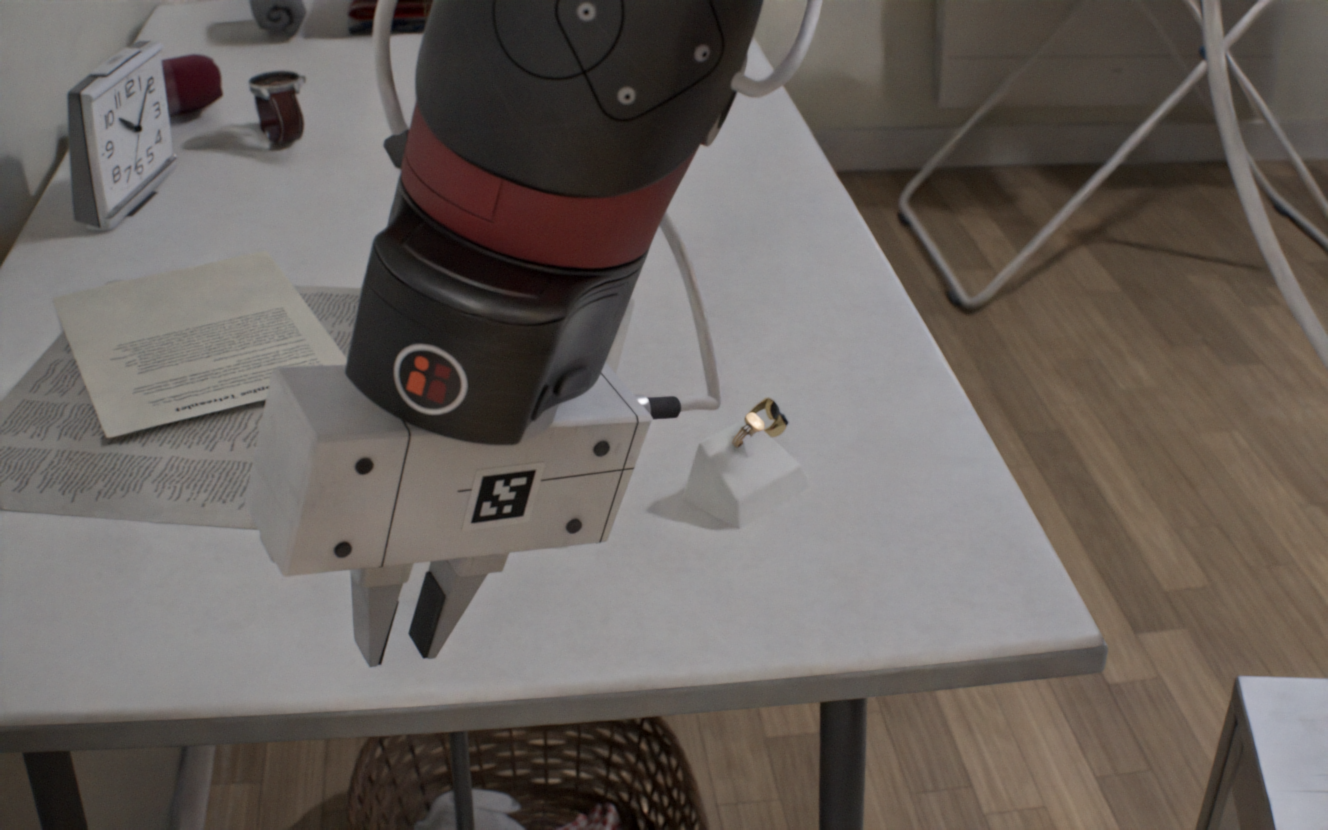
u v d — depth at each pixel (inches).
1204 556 81.60
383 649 23.10
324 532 20.37
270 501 20.66
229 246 41.89
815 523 30.51
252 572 29.00
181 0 73.16
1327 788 31.51
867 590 28.62
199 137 49.37
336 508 20.23
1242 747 33.97
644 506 31.03
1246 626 76.26
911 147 128.53
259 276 40.14
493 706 26.18
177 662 26.64
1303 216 122.25
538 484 21.91
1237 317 106.25
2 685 25.91
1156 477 88.44
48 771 30.20
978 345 102.41
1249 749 33.09
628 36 17.06
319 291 39.37
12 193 44.62
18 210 45.20
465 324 17.88
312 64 55.81
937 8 121.91
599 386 22.58
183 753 63.08
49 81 49.07
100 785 49.90
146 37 59.51
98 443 32.93
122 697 25.77
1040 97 124.46
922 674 27.04
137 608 27.95
